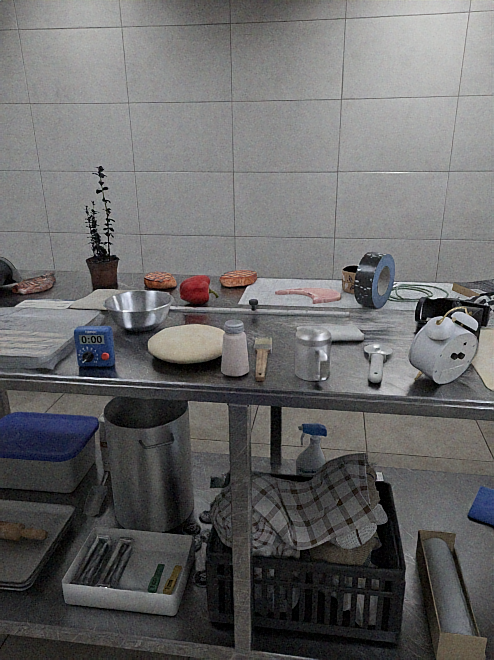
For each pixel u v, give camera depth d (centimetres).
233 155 238.8
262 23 219.2
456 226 235.3
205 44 225.0
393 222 238.5
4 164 255.9
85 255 266.0
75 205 257.7
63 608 142.3
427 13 209.8
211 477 191.8
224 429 255.8
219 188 244.7
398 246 241.9
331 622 135.3
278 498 133.7
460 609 131.9
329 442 244.6
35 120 246.5
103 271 168.9
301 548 125.6
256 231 249.0
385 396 101.6
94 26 229.0
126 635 134.8
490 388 103.0
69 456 177.7
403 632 134.5
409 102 221.2
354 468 136.9
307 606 139.6
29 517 170.2
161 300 140.7
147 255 261.1
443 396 100.9
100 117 241.6
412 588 146.7
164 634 134.6
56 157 251.0
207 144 238.7
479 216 232.5
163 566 153.8
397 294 156.5
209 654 132.4
